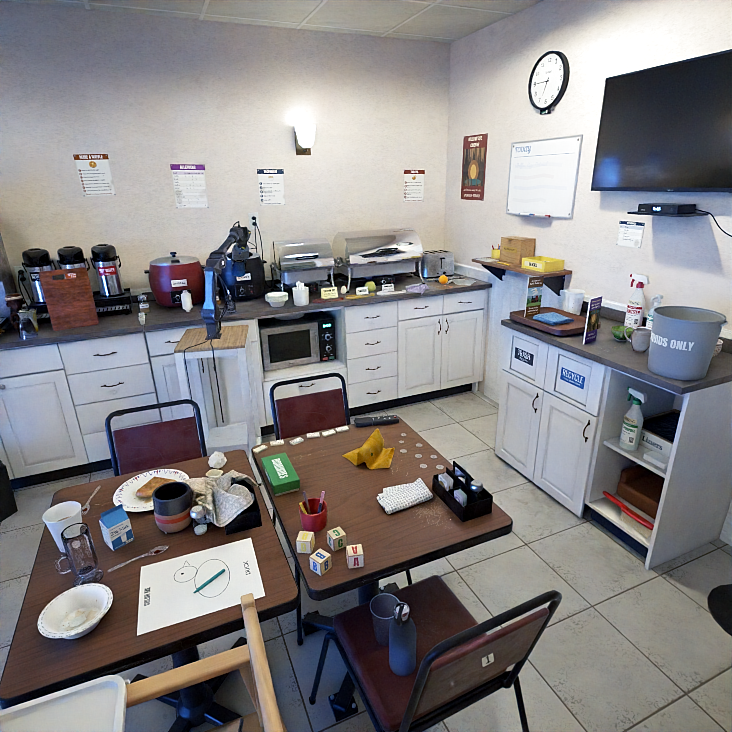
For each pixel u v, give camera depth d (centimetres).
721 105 196.1
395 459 169.1
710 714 158.5
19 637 105.6
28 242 298.6
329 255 333.5
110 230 313.9
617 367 207.7
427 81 364.7
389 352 351.1
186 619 108.9
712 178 203.6
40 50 272.3
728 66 191.6
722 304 216.4
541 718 158.5
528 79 298.6
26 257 279.4
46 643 104.0
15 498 277.5
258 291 329.8
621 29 238.6
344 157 358.4
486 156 345.8
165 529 133.6
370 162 367.3
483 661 102.6
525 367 267.3
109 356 276.0
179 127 310.8
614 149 243.1
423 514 141.1
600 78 253.5
